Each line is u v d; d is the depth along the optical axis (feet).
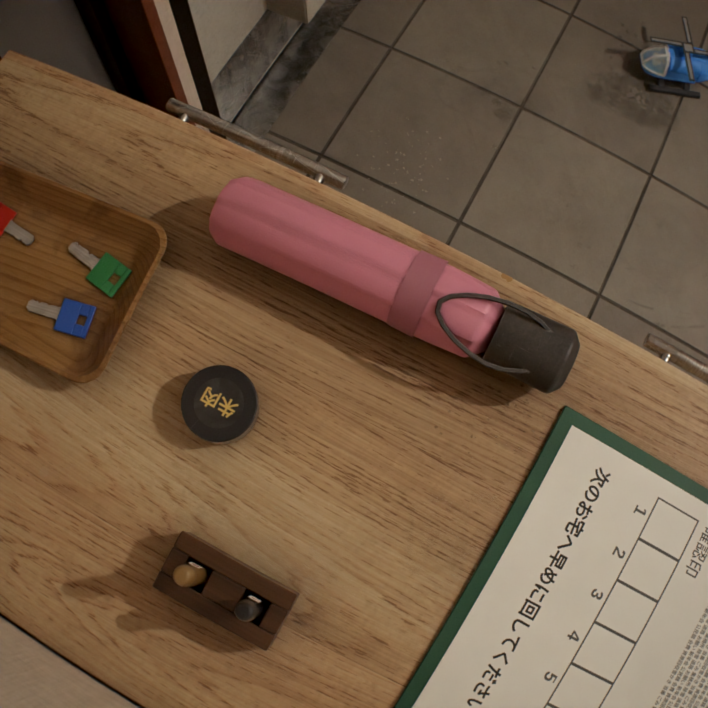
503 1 5.572
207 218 1.858
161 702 1.633
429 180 5.245
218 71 4.664
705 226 5.214
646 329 5.055
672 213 5.228
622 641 1.656
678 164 5.309
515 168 5.273
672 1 5.628
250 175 1.881
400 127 5.325
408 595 1.689
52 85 1.938
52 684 1.459
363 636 1.670
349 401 1.773
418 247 1.847
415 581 1.696
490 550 1.701
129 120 1.913
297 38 5.457
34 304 1.792
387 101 5.367
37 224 1.841
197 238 1.848
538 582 1.684
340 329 1.806
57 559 1.693
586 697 1.630
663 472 1.737
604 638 1.658
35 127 1.912
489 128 5.334
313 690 1.645
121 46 3.436
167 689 1.639
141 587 1.685
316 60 5.434
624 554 1.696
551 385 1.662
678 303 5.095
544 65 5.454
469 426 1.765
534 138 5.324
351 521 1.721
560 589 1.681
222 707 1.633
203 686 1.642
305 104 5.357
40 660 1.558
